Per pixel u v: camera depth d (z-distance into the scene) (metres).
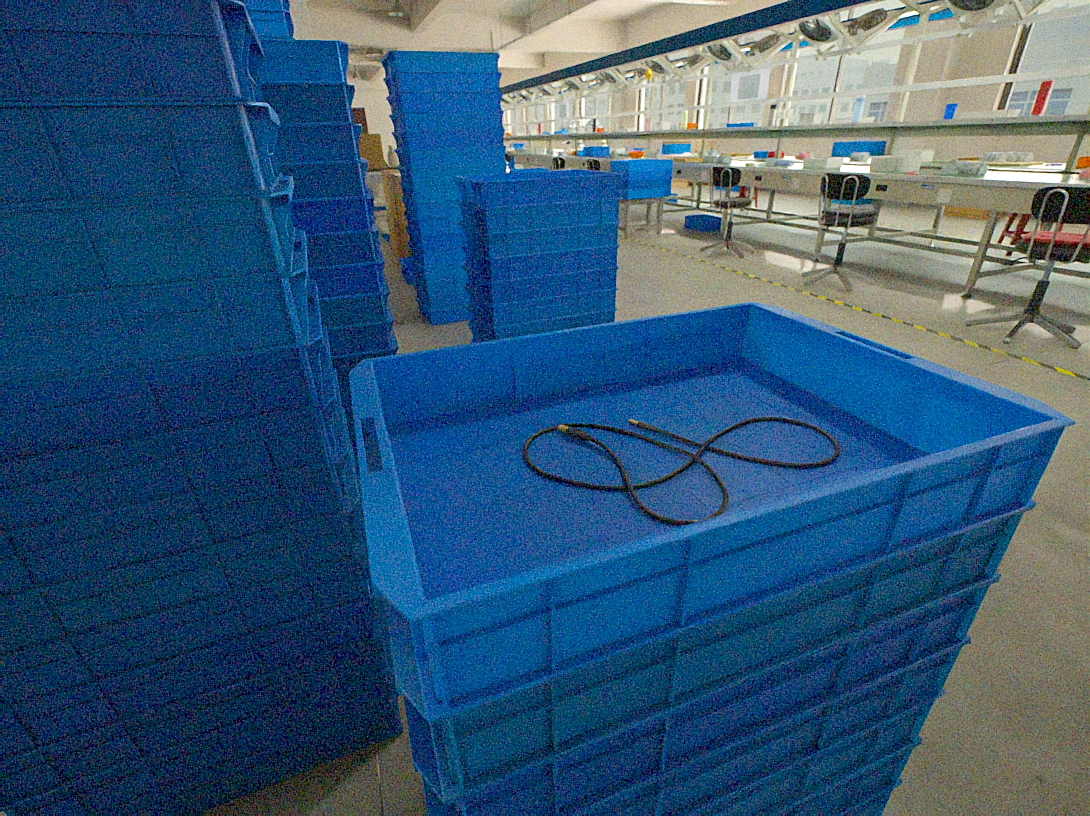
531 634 0.344
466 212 2.228
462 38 12.441
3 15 0.484
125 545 0.719
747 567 0.398
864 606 0.484
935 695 0.627
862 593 0.478
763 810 0.607
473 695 0.346
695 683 0.442
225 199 0.596
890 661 0.559
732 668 0.453
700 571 0.380
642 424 0.648
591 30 13.361
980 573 0.547
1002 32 6.413
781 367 0.770
